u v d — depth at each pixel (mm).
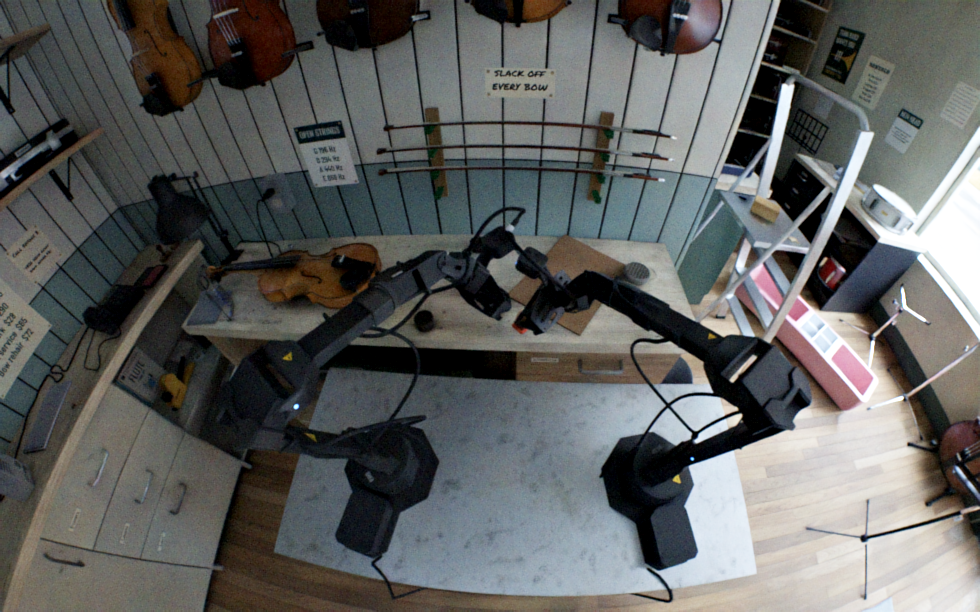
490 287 576
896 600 815
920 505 1072
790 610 920
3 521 284
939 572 821
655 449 634
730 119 683
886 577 899
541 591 535
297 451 385
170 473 834
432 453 699
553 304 635
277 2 427
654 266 931
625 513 620
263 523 1154
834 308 1959
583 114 721
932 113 1201
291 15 505
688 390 807
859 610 842
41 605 270
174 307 1154
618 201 909
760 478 1311
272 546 1099
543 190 894
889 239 1406
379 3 440
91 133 535
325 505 617
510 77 655
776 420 293
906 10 1102
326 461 680
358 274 756
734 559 546
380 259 864
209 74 526
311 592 1007
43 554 329
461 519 621
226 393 310
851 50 1721
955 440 1050
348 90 663
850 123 1959
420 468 677
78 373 593
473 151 806
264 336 785
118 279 855
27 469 377
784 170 2936
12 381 445
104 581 477
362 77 642
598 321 801
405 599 1035
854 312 1981
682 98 662
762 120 2831
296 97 659
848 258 1756
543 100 699
